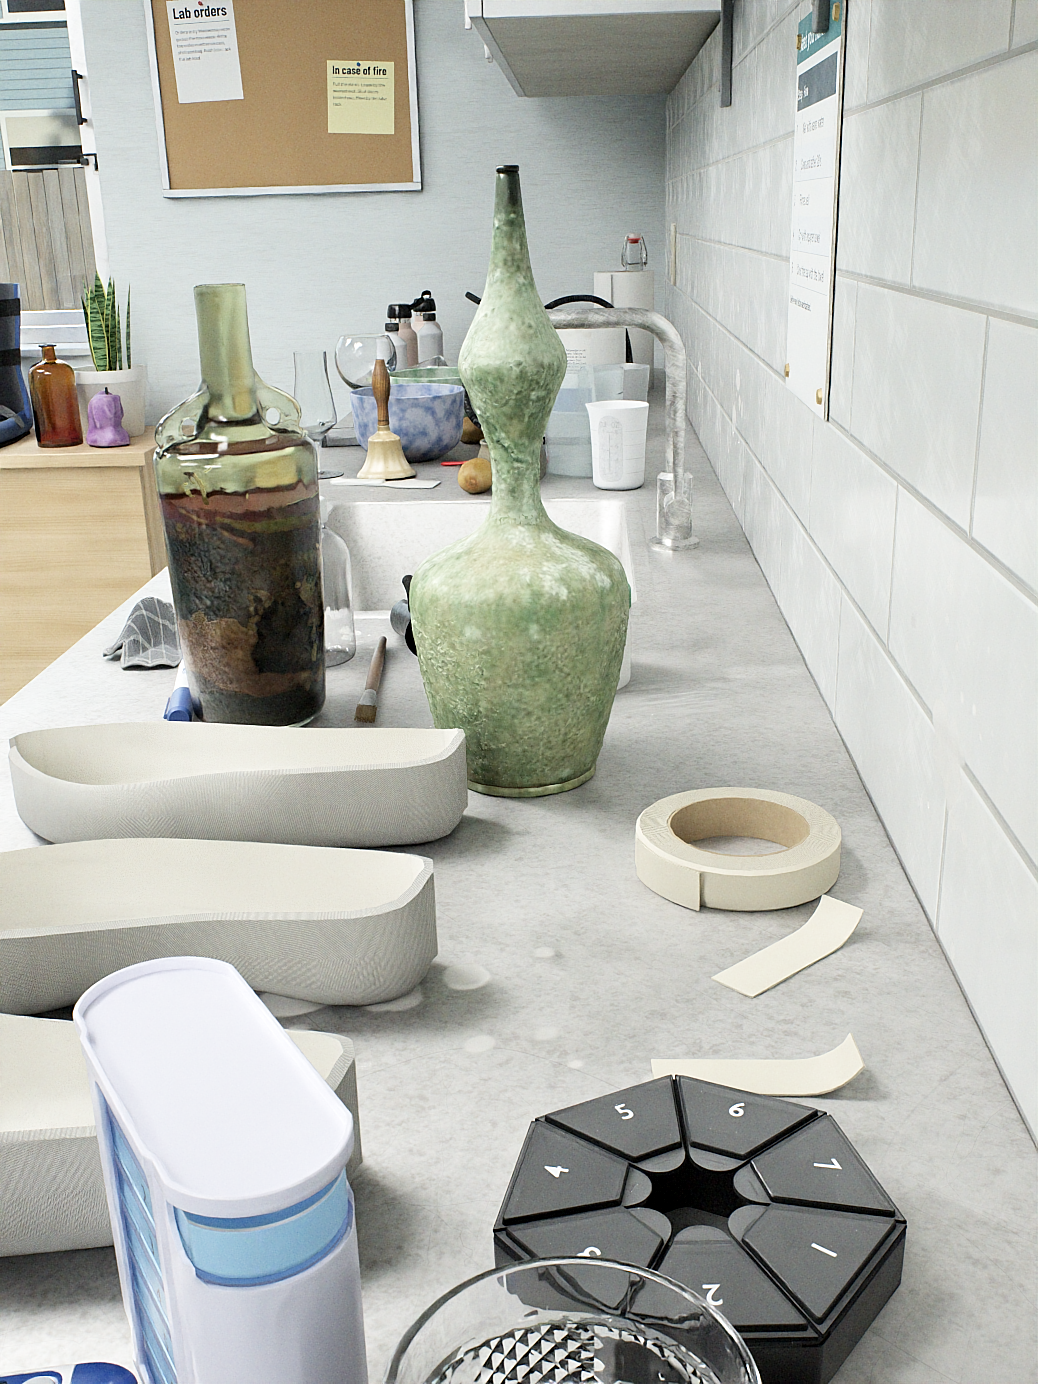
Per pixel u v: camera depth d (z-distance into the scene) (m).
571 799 0.850
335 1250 0.339
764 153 1.312
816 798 0.842
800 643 1.115
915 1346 0.436
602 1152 0.488
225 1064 0.372
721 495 1.735
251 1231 0.323
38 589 3.081
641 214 3.132
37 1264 0.480
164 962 0.419
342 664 1.119
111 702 1.045
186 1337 0.345
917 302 0.705
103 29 3.054
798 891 0.709
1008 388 0.553
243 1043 0.381
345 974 0.612
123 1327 0.452
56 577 3.069
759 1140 0.492
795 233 1.095
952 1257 0.472
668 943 0.681
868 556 0.837
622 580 0.835
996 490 0.571
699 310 2.112
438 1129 0.547
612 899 0.726
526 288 0.786
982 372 0.589
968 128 0.607
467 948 0.681
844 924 0.680
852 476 0.886
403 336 2.836
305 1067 0.365
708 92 1.915
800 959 0.660
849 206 0.887
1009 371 0.551
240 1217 0.318
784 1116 0.504
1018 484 0.541
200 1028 0.389
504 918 0.709
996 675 0.573
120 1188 0.402
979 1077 0.569
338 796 0.763
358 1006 0.633
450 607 0.804
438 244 3.175
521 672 0.805
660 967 0.659
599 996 0.636
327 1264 0.335
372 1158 0.531
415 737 0.823
